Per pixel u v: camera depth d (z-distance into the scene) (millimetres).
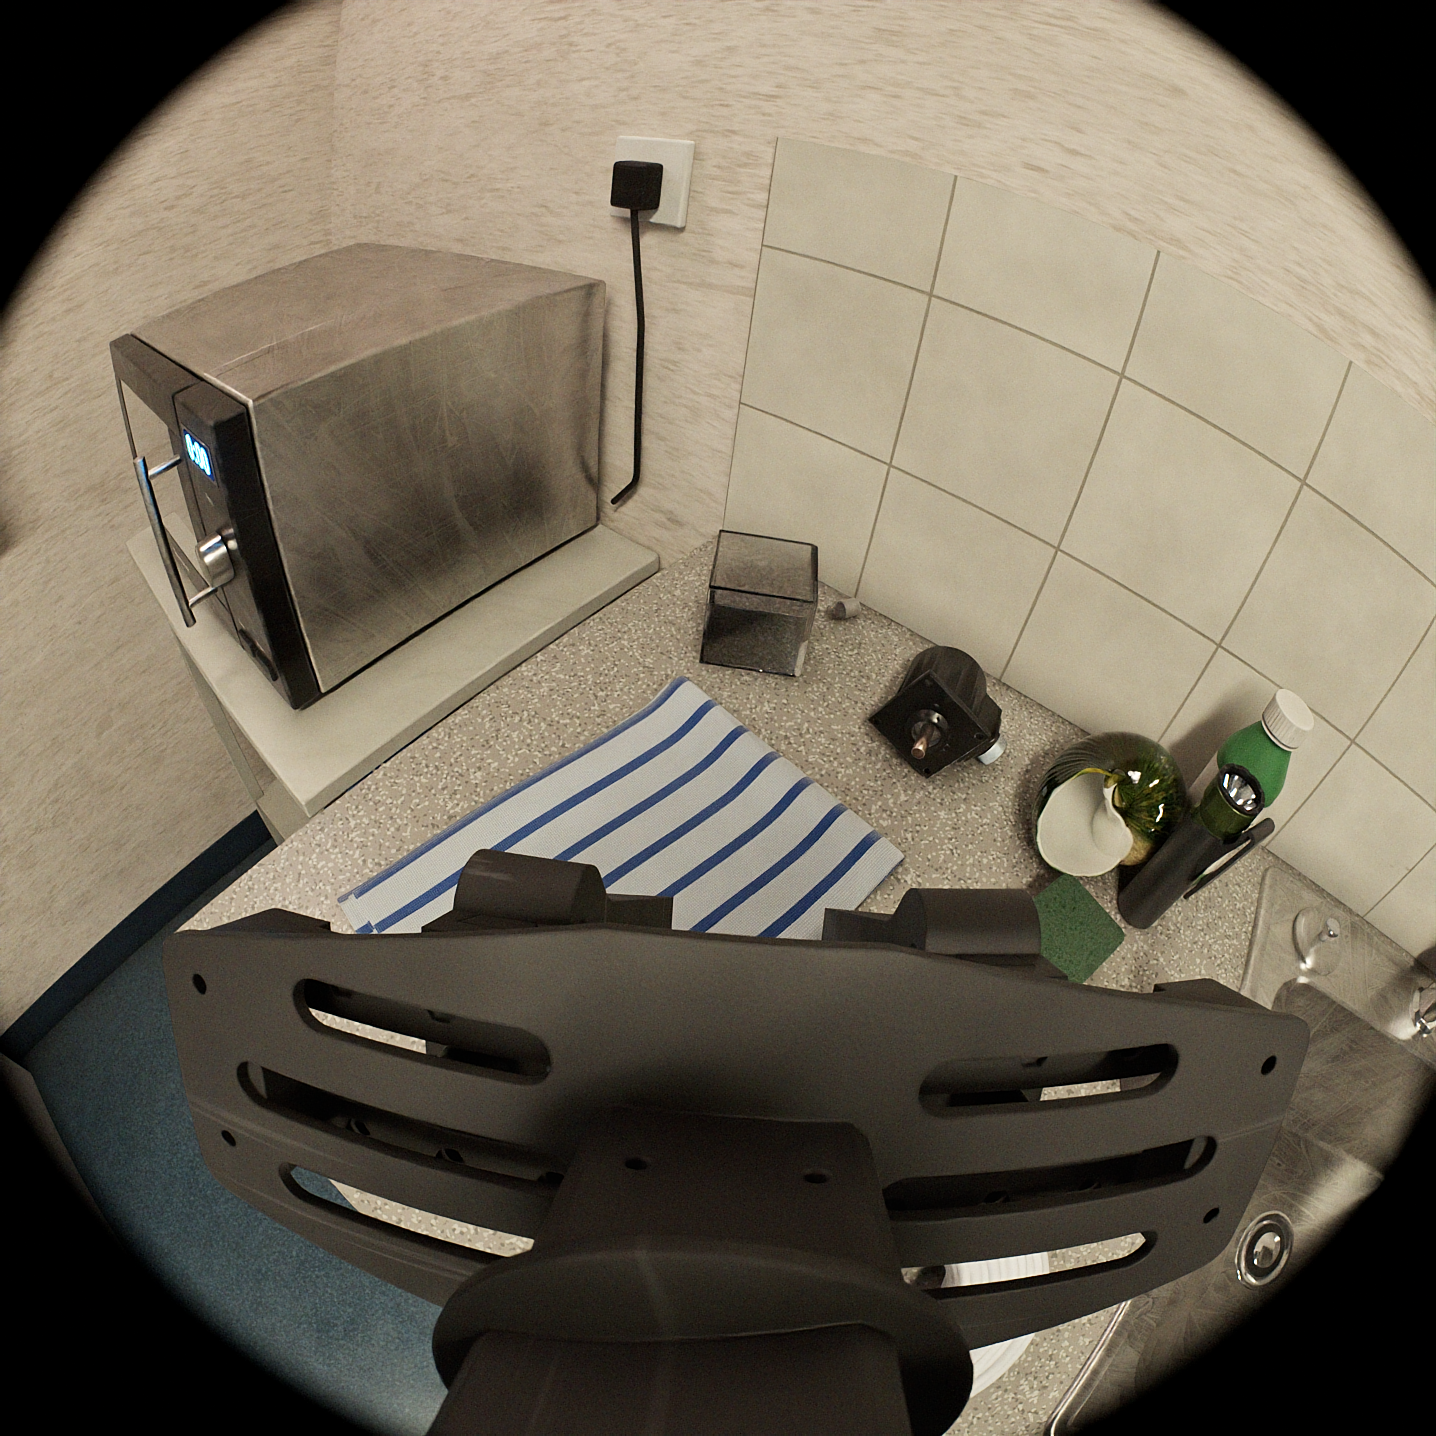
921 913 109
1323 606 395
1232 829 367
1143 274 367
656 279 616
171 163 551
